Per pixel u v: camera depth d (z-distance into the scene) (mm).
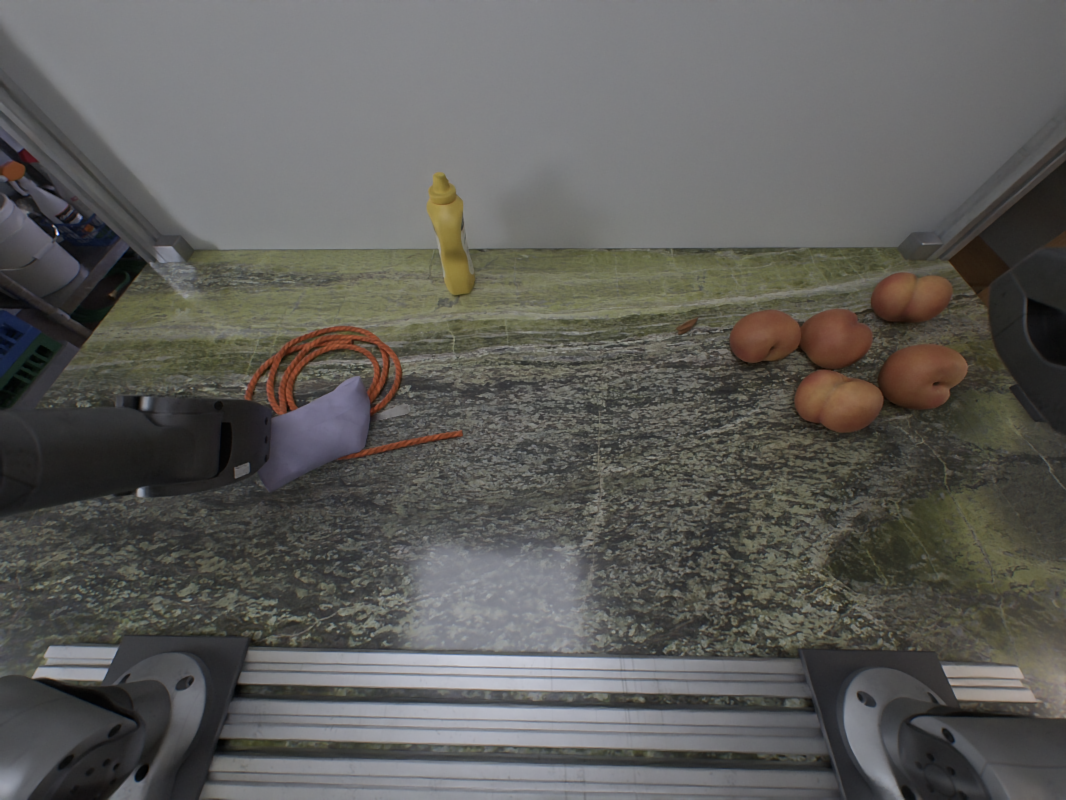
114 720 268
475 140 574
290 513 483
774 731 347
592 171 611
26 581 447
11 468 205
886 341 609
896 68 491
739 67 493
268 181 634
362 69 501
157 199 665
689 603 424
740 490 488
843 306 649
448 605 426
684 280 688
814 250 724
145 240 696
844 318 537
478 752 362
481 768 334
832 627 410
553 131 562
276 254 745
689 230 700
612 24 460
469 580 439
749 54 482
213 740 342
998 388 560
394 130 564
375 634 413
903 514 469
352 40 476
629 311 651
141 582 444
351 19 459
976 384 564
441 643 408
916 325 625
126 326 653
